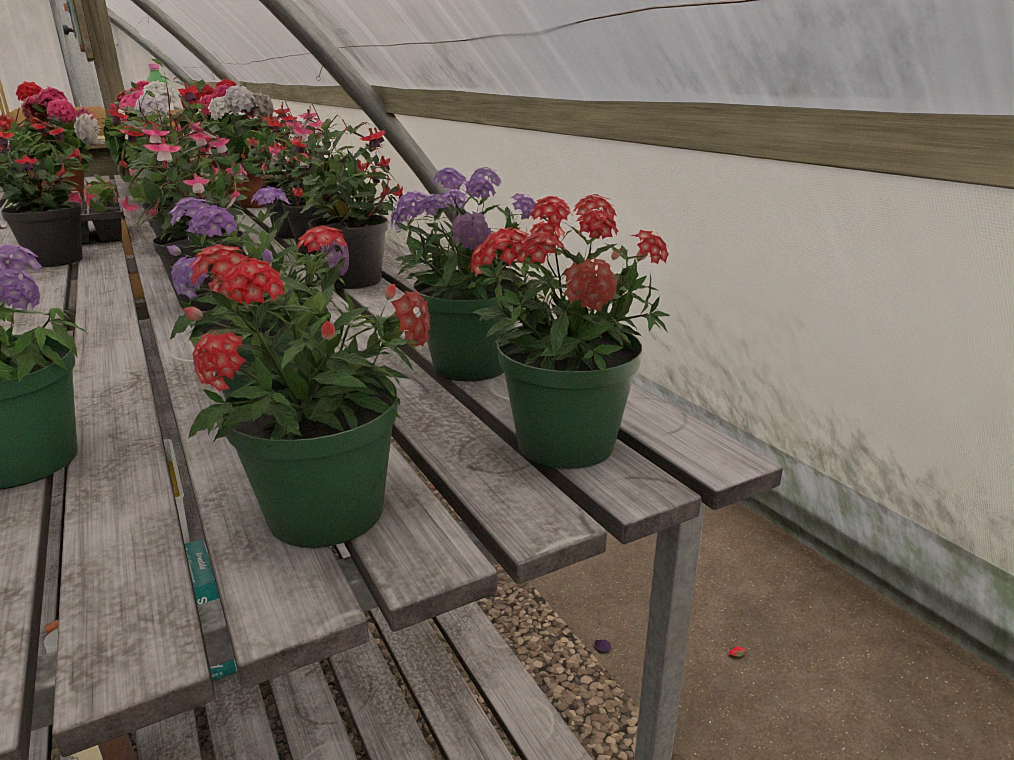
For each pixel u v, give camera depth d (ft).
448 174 2.226
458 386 2.405
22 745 1.150
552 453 1.866
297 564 1.534
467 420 2.160
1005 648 4.135
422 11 3.917
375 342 1.541
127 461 1.952
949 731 3.948
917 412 3.408
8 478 1.814
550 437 1.838
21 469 1.819
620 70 2.981
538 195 5.169
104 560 1.554
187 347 2.765
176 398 2.330
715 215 3.486
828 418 4.137
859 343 3.366
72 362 1.881
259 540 1.615
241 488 1.819
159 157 2.832
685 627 2.299
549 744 2.965
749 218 3.232
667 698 2.405
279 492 1.495
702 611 4.843
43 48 15.147
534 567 1.558
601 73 3.103
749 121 2.698
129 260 4.420
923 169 2.157
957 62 1.825
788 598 4.953
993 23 1.675
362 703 3.168
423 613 1.447
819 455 4.491
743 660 4.438
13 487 1.835
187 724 3.076
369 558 1.551
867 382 3.519
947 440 3.345
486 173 2.315
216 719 3.098
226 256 1.358
